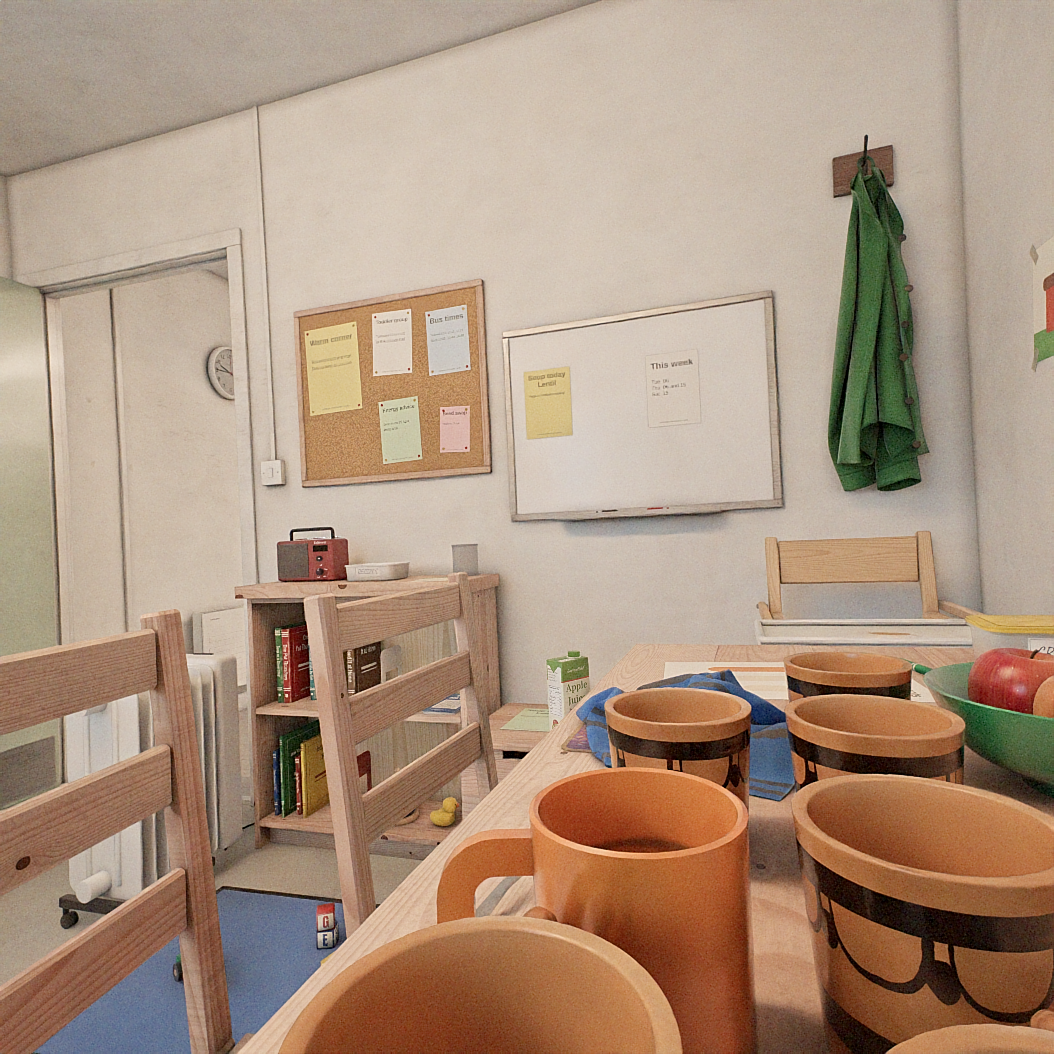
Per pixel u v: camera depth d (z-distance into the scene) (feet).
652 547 6.509
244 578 8.043
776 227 6.135
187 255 8.304
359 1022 0.573
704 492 6.309
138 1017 4.555
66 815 1.853
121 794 2.023
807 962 1.022
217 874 6.438
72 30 6.798
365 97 7.522
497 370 7.027
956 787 0.912
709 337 6.290
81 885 5.512
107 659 2.045
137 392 11.027
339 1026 0.553
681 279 6.410
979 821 0.887
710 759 1.249
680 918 0.716
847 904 0.755
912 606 5.794
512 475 6.915
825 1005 0.822
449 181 7.195
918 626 4.237
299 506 7.843
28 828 1.753
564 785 0.937
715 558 6.317
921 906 0.699
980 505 5.522
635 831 0.967
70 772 5.798
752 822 1.492
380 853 6.616
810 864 0.808
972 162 5.393
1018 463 4.700
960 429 5.675
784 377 6.116
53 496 9.288
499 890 1.185
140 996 4.756
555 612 6.832
